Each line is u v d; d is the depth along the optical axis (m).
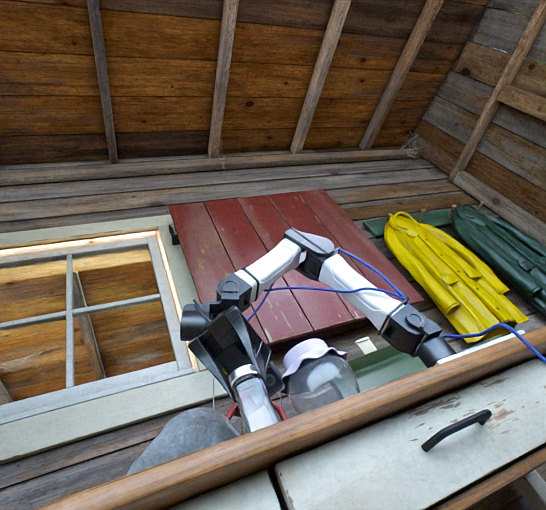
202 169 2.172
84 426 0.978
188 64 1.872
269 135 2.420
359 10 1.963
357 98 2.433
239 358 0.610
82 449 0.955
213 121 2.130
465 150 2.423
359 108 2.508
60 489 0.886
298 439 0.420
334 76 2.236
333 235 1.644
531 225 2.102
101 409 1.018
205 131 2.223
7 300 1.967
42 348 2.295
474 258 1.650
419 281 1.524
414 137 2.895
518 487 0.979
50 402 1.050
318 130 2.535
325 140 2.633
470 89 2.397
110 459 0.952
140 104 1.948
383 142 2.867
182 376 1.130
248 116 2.247
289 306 1.287
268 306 1.275
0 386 2.308
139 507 0.367
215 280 1.340
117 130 2.016
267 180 2.219
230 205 1.727
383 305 0.751
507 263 1.656
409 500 0.424
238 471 0.413
